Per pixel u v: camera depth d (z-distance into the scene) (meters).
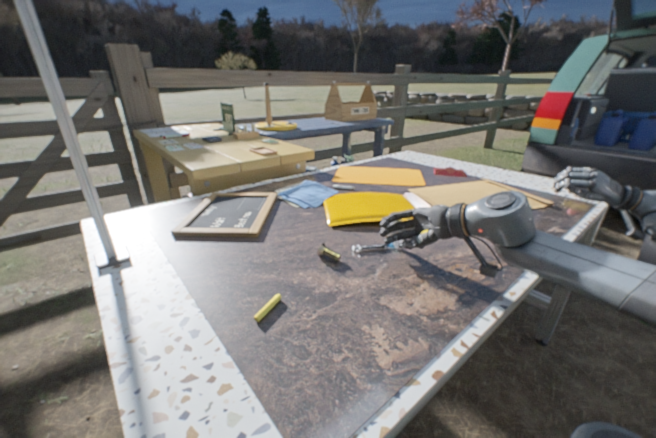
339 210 0.840
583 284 0.393
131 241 0.716
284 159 1.214
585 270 0.395
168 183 2.124
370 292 0.542
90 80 1.734
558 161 2.459
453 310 0.500
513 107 7.184
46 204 1.794
